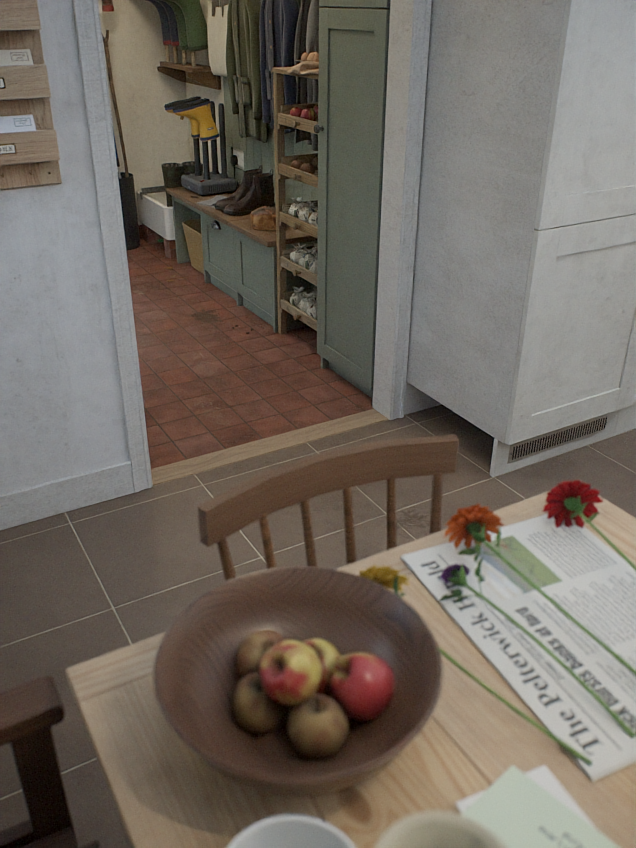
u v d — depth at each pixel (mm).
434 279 2737
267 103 3972
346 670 837
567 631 990
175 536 2411
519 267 2361
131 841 756
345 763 786
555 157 2174
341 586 940
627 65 2174
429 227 2693
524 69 2165
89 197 2162
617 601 1040
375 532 2432
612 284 2533
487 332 2558
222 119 4396
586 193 2292
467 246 2545
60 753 1718
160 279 4612
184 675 849
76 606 2132
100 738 851
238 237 3991
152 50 4911
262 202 4134
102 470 2525
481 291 2536
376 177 2763
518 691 904
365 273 2986
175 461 2801
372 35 2607
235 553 2338
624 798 789
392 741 789
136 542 2384
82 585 2209
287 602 948
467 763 824
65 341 2300
